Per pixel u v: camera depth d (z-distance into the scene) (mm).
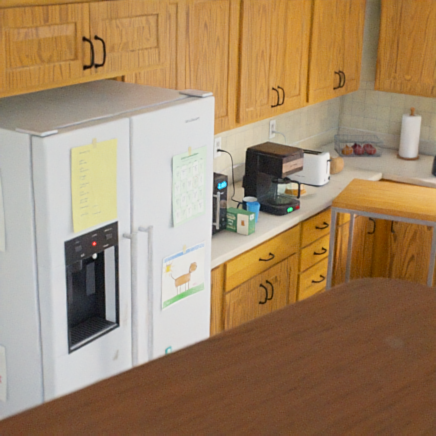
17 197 2632
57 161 2556
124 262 2940
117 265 2905
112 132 2744
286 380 383
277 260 4376
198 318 3434
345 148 5625
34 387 2833
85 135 2638
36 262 2678
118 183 2823
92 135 2665
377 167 5430
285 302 4563
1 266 2767
